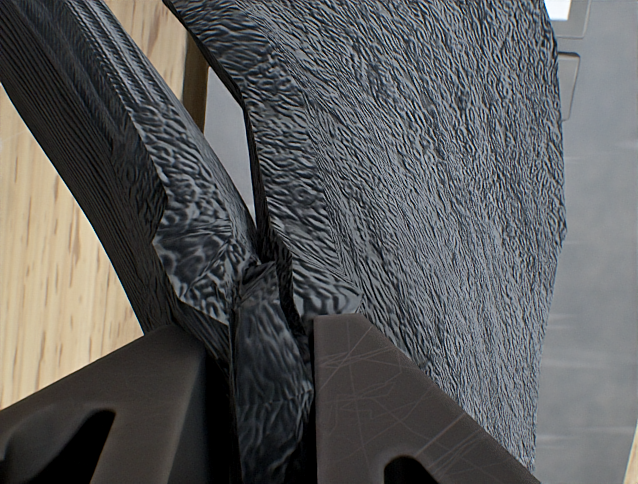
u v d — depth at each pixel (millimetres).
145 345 119
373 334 122
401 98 181
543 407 440
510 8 217
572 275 422
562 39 390
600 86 398
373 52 180
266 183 140
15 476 102
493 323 187
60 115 152
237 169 392
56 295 424
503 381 185
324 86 164
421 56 190
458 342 166
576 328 430
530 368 203
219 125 386
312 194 141
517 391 193
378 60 180
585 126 402
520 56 218
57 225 415
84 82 138
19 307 425
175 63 398
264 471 115
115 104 134
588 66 395
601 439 449
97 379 112
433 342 155
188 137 135
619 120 403
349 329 122
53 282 422
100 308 427
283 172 143
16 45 155
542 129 221
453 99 195
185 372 113
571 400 441
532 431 197
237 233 130
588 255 420
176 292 119
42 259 419
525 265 209
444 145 188
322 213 139
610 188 412
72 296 425
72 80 140
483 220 194
